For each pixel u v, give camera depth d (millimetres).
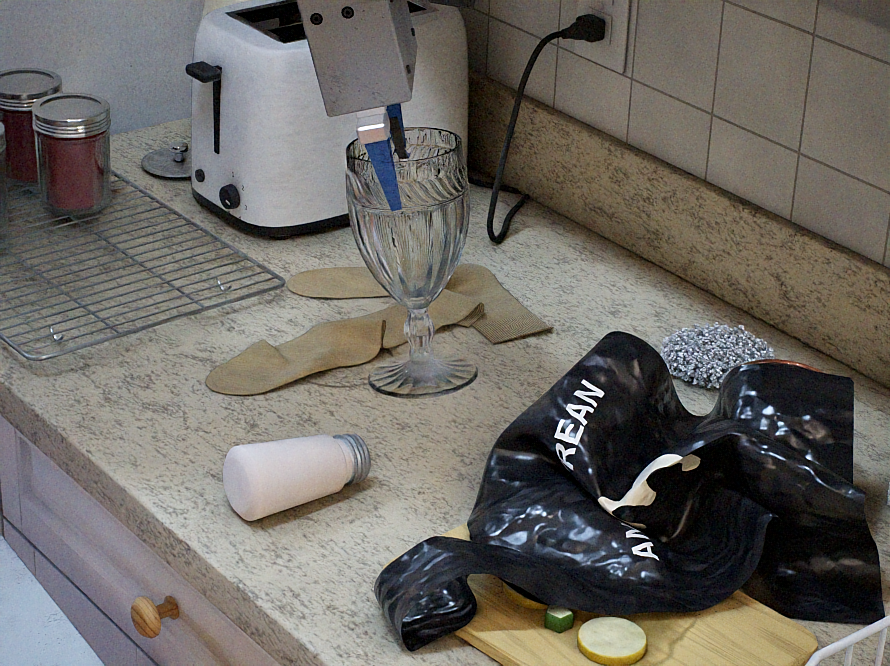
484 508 1527
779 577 1489
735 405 1530
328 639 1405
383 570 1417
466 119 2065
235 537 1513
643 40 1905
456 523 1541
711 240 1883
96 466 1600
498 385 1735
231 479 1528
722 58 1828
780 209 1820
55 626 1483
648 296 1897
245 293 1871
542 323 1835
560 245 1989
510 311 1854
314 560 1490
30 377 1716
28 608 1501
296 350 1770
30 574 1540
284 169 1938
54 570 1805
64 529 1773
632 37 1917
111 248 1945
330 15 1331
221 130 1961
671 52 1879
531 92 2058
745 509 1457
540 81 2042
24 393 1692
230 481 1530
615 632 1391
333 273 1907
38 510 1803
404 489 1581
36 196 2046
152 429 1648
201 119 1987
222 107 1950
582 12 1956
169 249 1948
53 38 2152
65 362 1742
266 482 1505
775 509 1453
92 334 1789
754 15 1783
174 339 1786
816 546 1477
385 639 1407
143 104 2255
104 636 1754
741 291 1869
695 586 1452
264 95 1905
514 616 1417
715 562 1473
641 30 1904
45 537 1802
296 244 1969
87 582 1752
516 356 1782
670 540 1521
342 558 1494
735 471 1488
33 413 1673
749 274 1854
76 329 1796
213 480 1582
